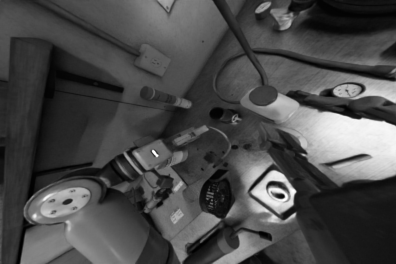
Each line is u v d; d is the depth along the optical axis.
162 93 0.397
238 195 0.388
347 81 0.272
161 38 0.354
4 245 0.240
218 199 0.316
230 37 0.468
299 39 0.334
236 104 0.424
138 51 0.320
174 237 0.532
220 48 0.491
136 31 0.307
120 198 0.169
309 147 0.298
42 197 0.121
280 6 0.372
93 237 0.133
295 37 0.340
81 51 0.269
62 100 0.304
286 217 0.299
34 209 0.116
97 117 0.388
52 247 0.739
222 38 0.491
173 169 0.574
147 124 0.552
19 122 0.137
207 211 0.303
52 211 0.120
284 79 0.345
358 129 0.255
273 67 0.366
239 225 0.376
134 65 0.356
